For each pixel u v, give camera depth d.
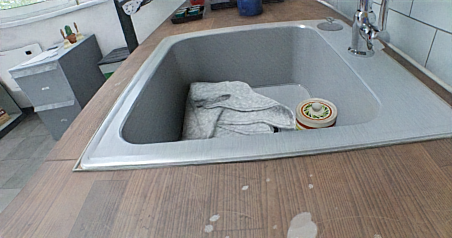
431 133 0.238
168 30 0.733
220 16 0.787
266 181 0.227
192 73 0.678
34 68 1.496
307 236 0.177
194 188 0.231
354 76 0.372
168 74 0.550
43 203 0.229
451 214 0.167
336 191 0.207
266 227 0.189
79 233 0.197
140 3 0.932
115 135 0.313
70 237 0.194
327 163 0.234
